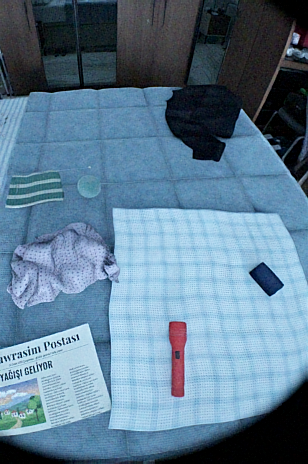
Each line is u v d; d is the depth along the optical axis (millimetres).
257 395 456
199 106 1131
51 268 620
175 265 663
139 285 632
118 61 2553
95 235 721
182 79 2776
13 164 924
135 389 483
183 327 524
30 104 1212
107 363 523
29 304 590
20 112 1204
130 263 673
